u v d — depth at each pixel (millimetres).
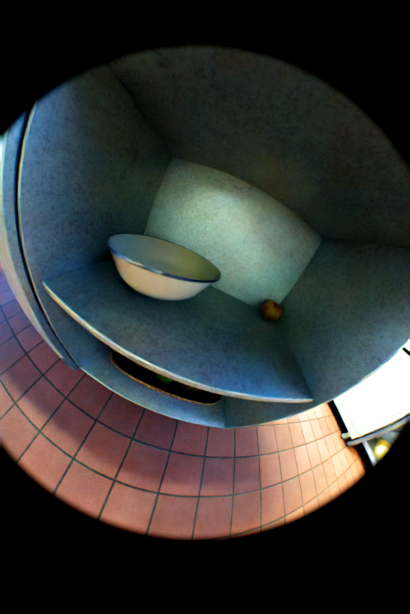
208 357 154
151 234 360
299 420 377
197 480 130
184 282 140
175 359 132
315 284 252
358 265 130
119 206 204
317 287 242
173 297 167
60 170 60
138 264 114
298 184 143
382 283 75
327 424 318
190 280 136
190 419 273
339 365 114
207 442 265
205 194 280
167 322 180
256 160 146
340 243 185
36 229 72
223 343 190
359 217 89
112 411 253
